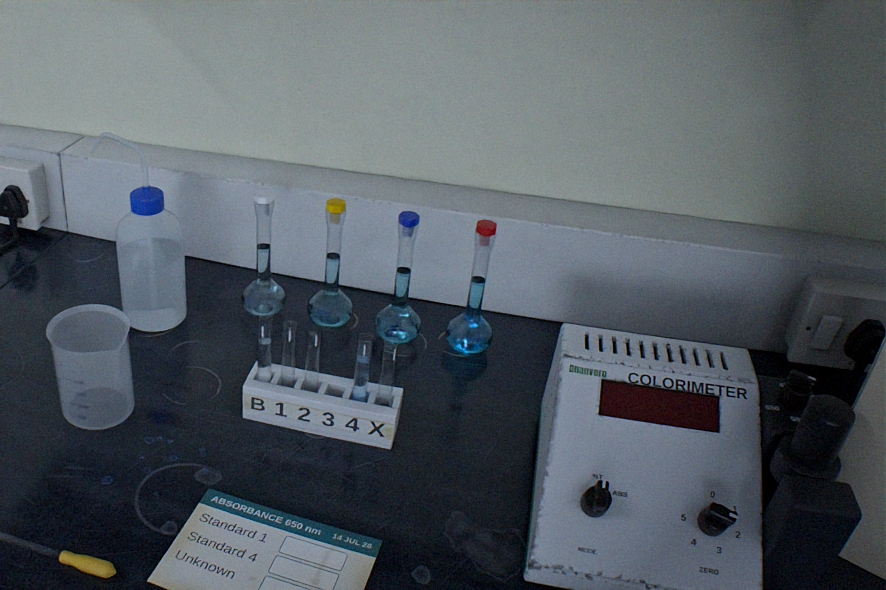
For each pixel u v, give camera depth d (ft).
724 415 1.580
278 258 2.924
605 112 2.403
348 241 2.762
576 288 2.428
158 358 2.491
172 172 2.995
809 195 2.147
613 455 1.606
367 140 2.839
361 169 2.892
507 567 1.587
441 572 1.603
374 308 2.691
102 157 3.148
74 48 3.276
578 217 2.428
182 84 3.105
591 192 2.518
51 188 3.309
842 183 2.080
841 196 2.093
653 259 2.268
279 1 2.794
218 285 2.902
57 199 3.317
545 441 1.770
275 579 1.634
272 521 1.808
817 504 1.243
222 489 1.928
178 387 2.345
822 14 1.955
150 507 1.878
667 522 1.451
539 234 2.426
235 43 2.935
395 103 2.738
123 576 1.667
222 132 3.105
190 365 2.448
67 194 3.280
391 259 2.710
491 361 2.345
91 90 3.316
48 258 3.153
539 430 1.954
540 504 1.582
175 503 1.889
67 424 2.197
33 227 3.271
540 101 2.495
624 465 1.580
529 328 2.490
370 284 2.786
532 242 2.447
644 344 1.824
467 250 2.565
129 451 2.082
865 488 1.335
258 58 2.916
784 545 1.292
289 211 2.827
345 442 2.065
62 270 3.057
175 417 2.212
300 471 1.972
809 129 2.084
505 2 2.433
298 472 1.969
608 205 2.504
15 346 2.578
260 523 1.805
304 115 2.917
